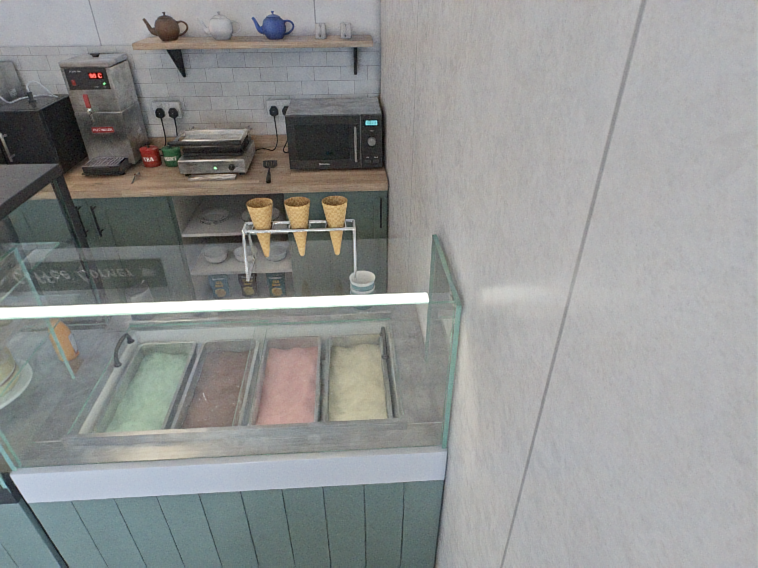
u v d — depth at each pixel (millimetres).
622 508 389
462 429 971
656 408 340
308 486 1165
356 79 2833
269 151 2933
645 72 339
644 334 351
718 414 282
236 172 2581
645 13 337
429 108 1218
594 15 405
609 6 382
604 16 390
